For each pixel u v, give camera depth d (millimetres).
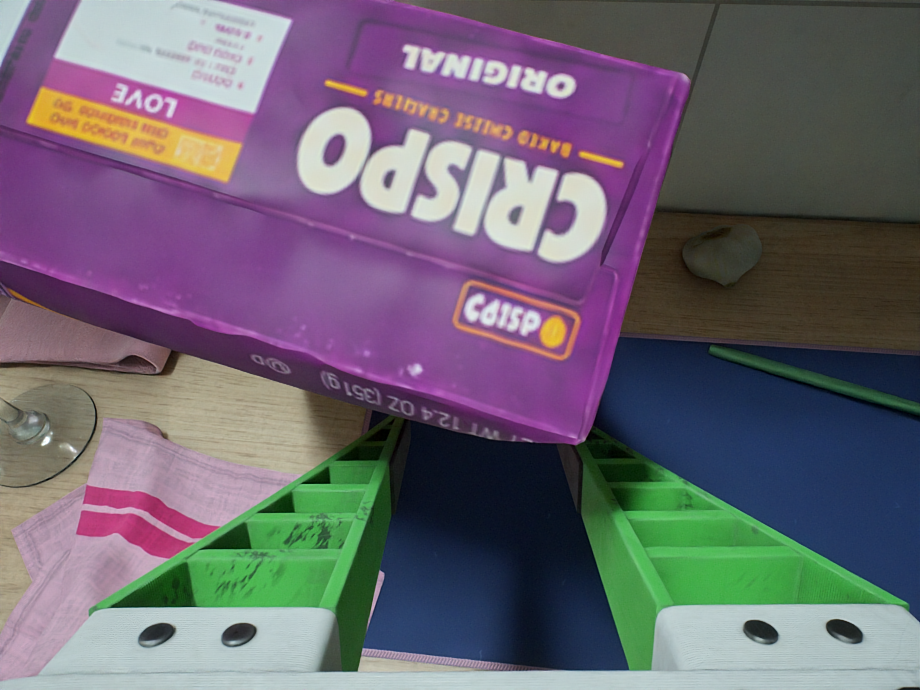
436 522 330
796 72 356
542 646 296
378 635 301
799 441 348
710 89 371
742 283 413
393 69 95
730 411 359
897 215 439
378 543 128
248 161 94
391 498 148
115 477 327
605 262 91
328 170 93
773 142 398
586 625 300
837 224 438
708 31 341
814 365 374
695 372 374
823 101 370
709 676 66
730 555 102
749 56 351
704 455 345
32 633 306
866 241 429
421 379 91
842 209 440
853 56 345
